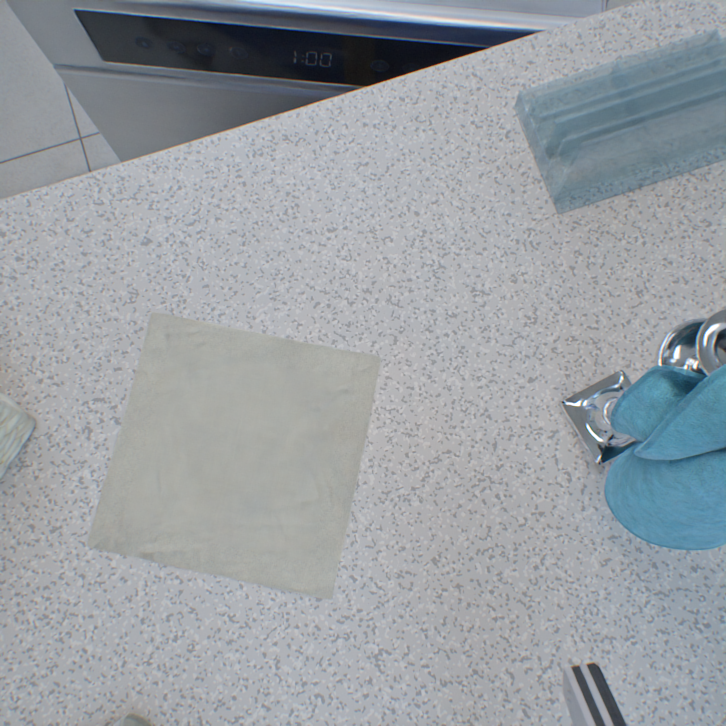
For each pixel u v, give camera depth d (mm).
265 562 655
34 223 724
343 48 926
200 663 639
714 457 455
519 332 697
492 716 628
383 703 631
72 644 644
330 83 1002
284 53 948
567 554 655
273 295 707
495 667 636
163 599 650
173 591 652
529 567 653
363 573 653
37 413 686
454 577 652
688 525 535
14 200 729
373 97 748
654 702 629
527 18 863
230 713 631
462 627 643
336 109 746
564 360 691
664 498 521
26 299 708
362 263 712
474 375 689
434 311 702
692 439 449
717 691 631
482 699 631
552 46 758
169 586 653
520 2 871
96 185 732
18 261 716
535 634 641
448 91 749
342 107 747
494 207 723
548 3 870
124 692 635
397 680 635
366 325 700
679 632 641
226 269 713
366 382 687
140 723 621
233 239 719
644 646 639
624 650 638
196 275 712
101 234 721
